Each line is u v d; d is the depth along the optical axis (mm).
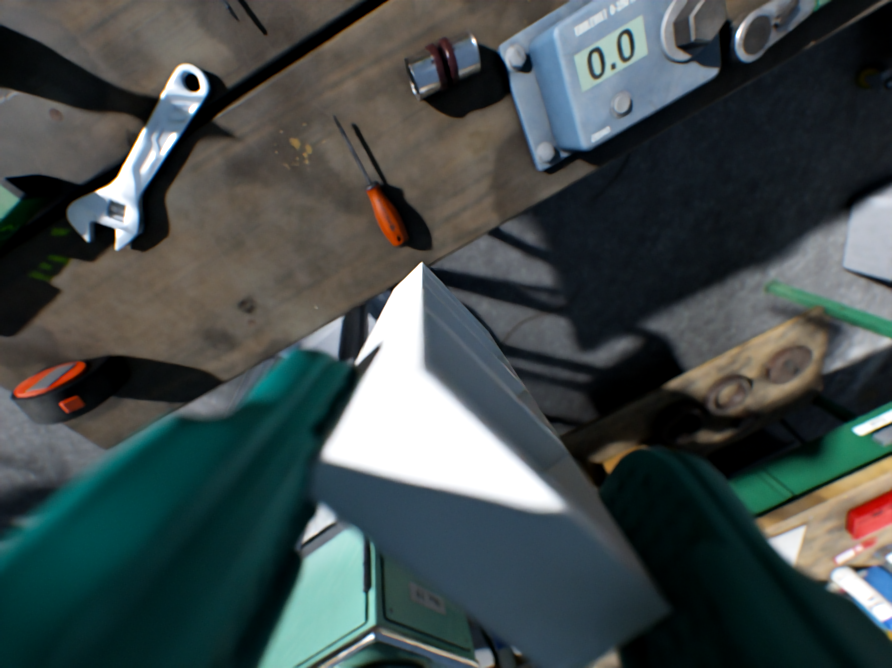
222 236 407
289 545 52
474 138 406
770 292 1620
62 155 347
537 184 443
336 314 476
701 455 1759
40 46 310
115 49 319
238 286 436
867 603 1136
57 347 432
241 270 428
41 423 396
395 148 396
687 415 1492
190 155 366
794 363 1492
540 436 83
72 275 398
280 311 461
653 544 58
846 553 1162
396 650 413
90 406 409
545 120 400
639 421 1551
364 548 481
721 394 1564
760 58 420
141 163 354
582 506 71
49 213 373
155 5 311
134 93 335
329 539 554
